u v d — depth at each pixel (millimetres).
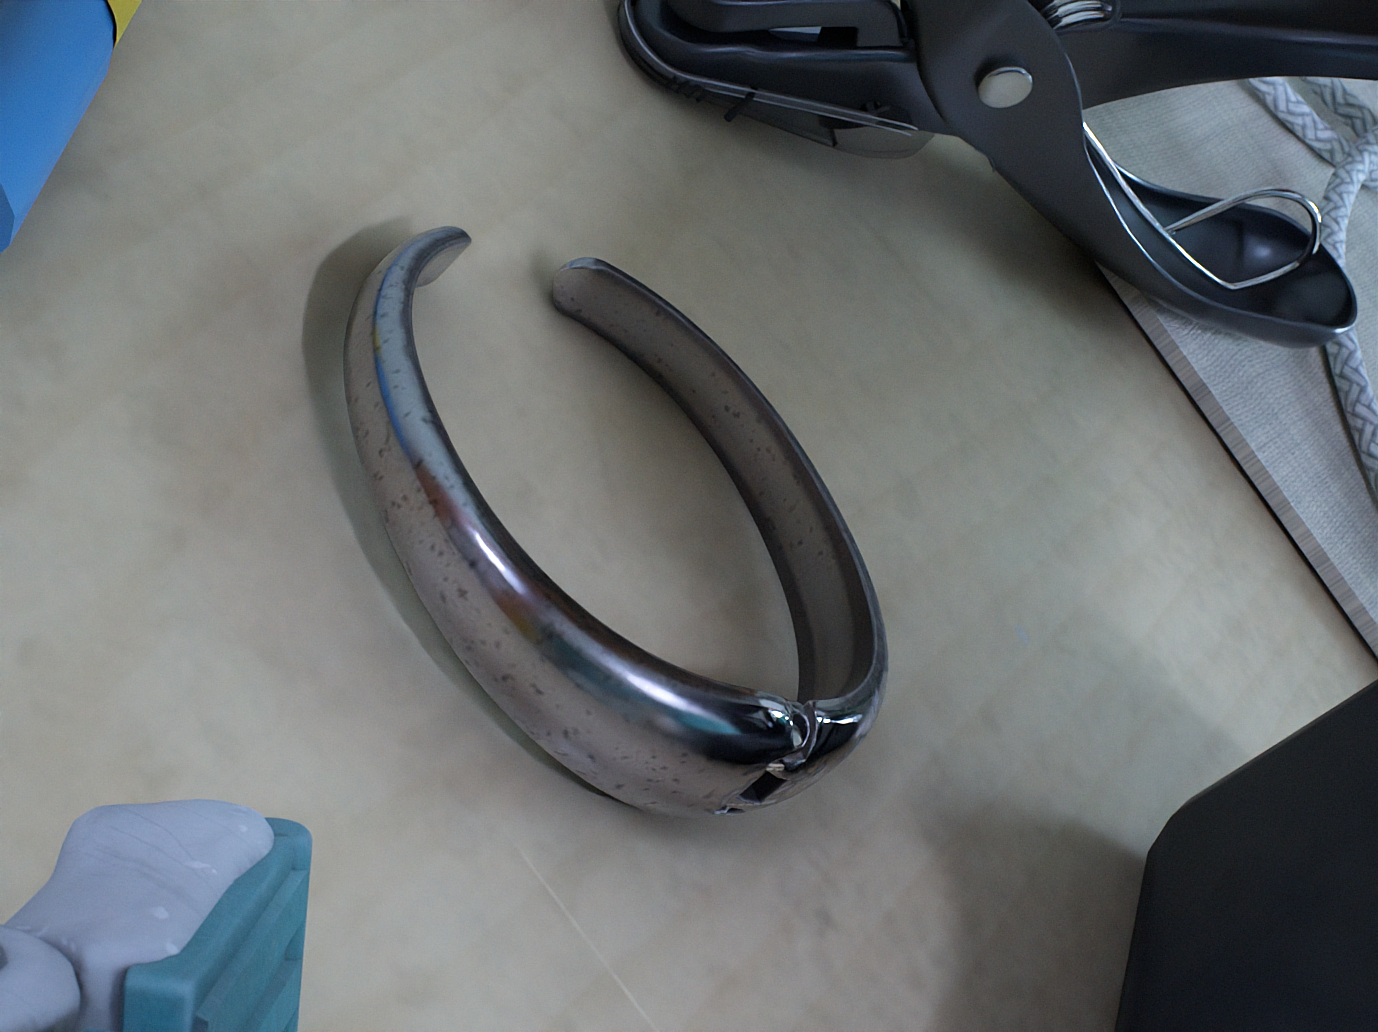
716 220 335
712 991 258
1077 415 372
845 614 291
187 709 232
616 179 325
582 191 318
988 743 313
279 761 236
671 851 265
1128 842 322
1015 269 383
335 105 294
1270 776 303
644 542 289
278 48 293
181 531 243
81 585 232
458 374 283
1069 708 329
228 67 285
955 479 340
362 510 262
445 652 259
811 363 332
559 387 294
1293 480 398
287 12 298
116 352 250
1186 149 439
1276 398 410
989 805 306
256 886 144
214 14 289
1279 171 462
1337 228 450
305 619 248
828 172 361
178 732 230
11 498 231
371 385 259
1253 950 279
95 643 229
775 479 302
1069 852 312
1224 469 394
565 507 283
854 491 323
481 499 252
